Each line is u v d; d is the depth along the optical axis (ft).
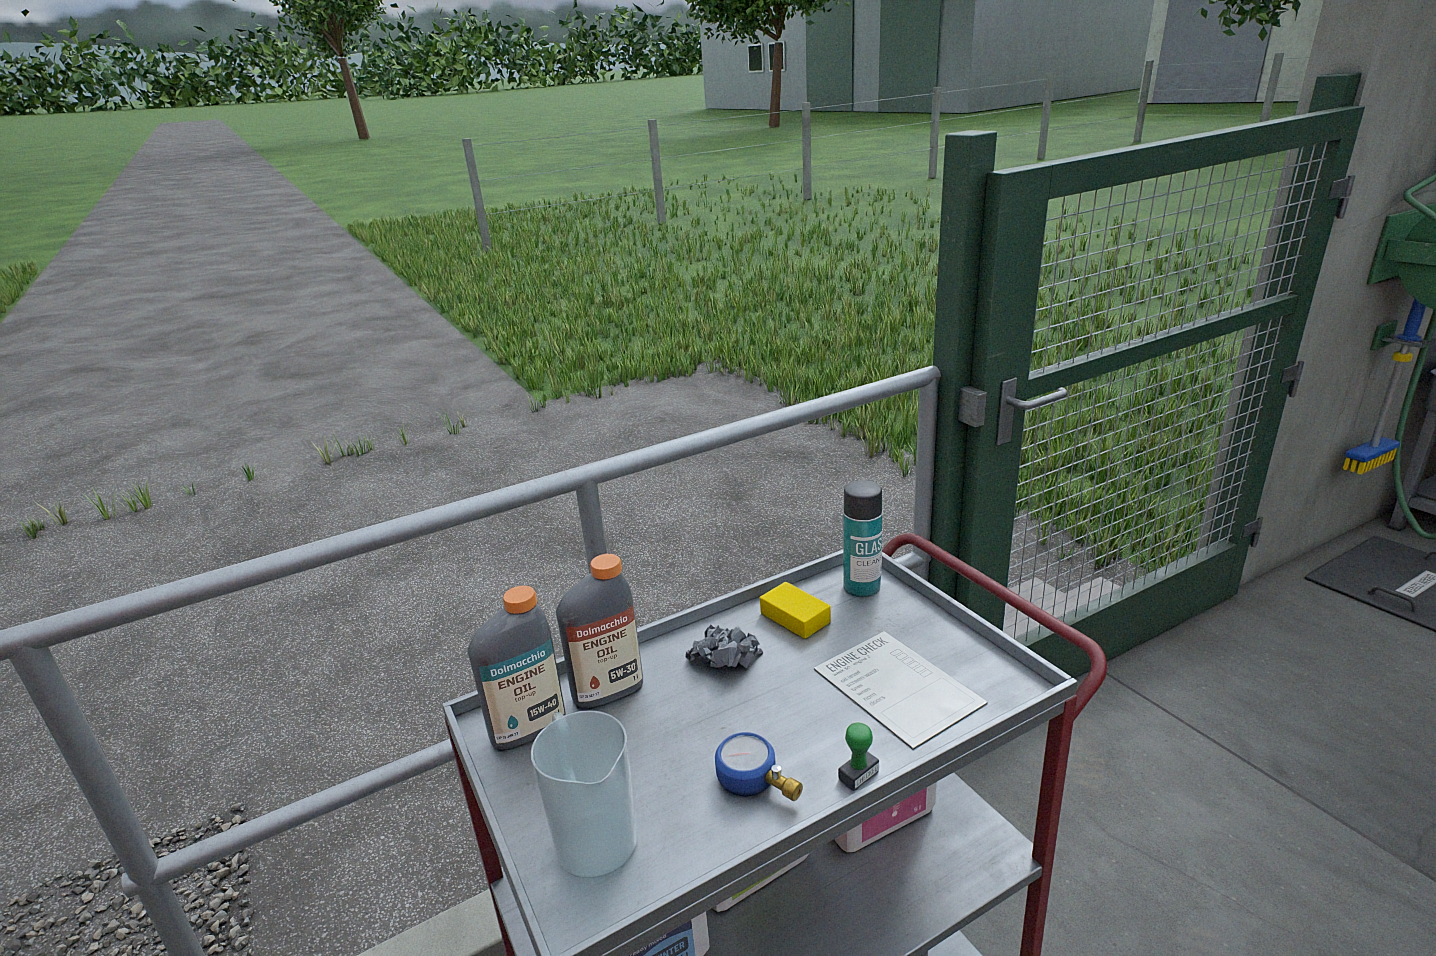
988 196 5.740
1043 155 54.847
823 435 18.217
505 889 4.549
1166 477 15.265
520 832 3.490
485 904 6.272
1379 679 8.231
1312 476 9.566
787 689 4.149
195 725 11.245
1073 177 5.916
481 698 3.789
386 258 38.793
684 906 3.120
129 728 11.276
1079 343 22.120
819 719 3.950
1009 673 4.150
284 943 8.325
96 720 11.455
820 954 4.106
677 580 13.508
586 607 3.881
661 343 24.050
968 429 6.523
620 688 4.139
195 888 8.974
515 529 15.395
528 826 3.514
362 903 8.642
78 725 4.305
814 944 4.152
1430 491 10.308
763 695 4.122
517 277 32.372
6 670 12.619
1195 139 6.396
